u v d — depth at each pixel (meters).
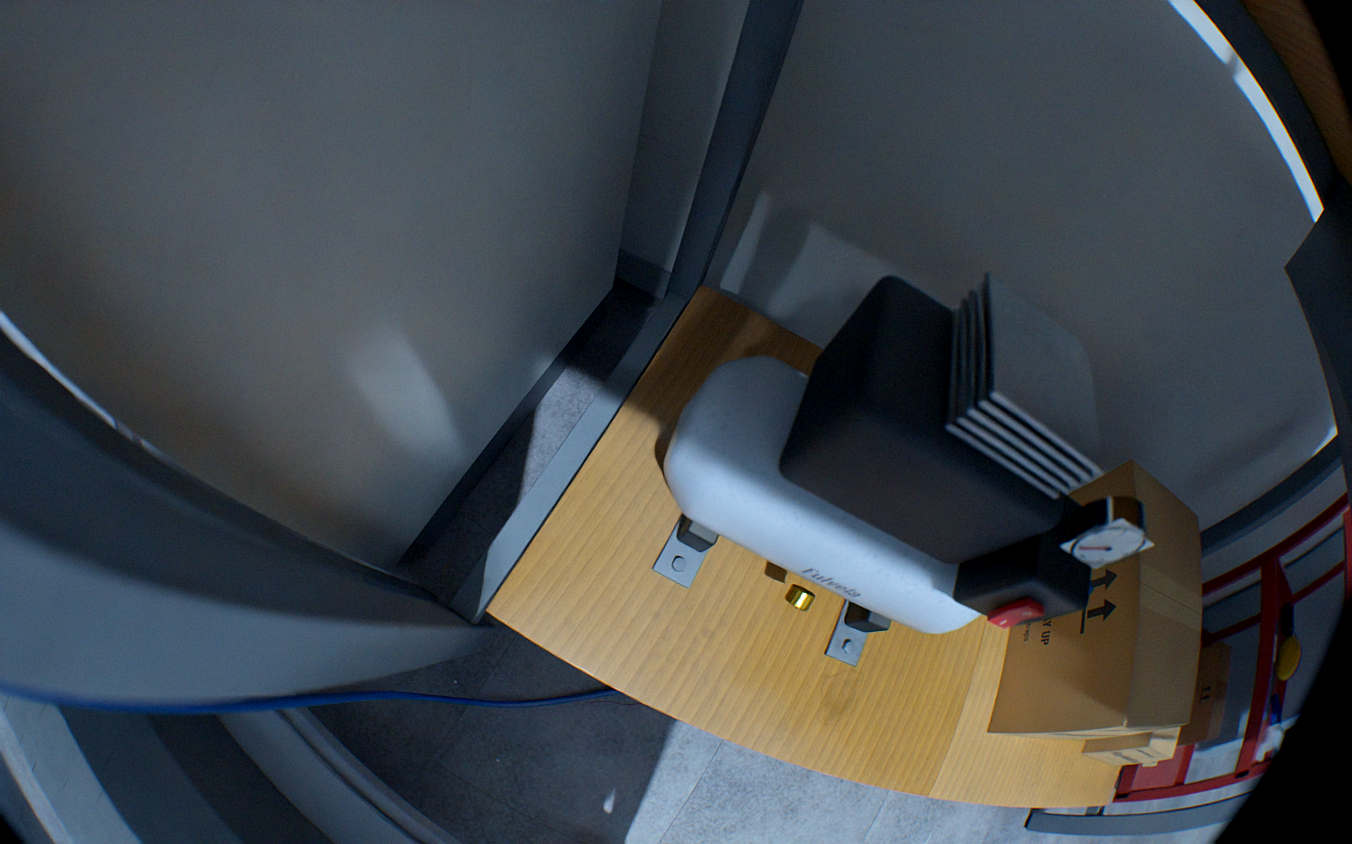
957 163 0.411
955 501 0.200
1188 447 0.358
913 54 0.358
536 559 0.402
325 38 0.145
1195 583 0.207
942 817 0.354
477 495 0.610
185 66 0.096
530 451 0.656
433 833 0.233
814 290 0.656
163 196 0.115
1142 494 0.276
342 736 0.393
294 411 0.240
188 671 0.061
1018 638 0.355
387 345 0.303
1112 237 0.328
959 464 0.184
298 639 0.105
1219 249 0.213
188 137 0.114
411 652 0.223
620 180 0.545
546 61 0.293
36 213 0.063
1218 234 0.206
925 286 0.543
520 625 0.366
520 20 0.245
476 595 0.392
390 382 0.326
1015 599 0.196
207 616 0.066
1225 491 0.309
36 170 0.058
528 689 0.476
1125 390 0.415
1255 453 0.234
